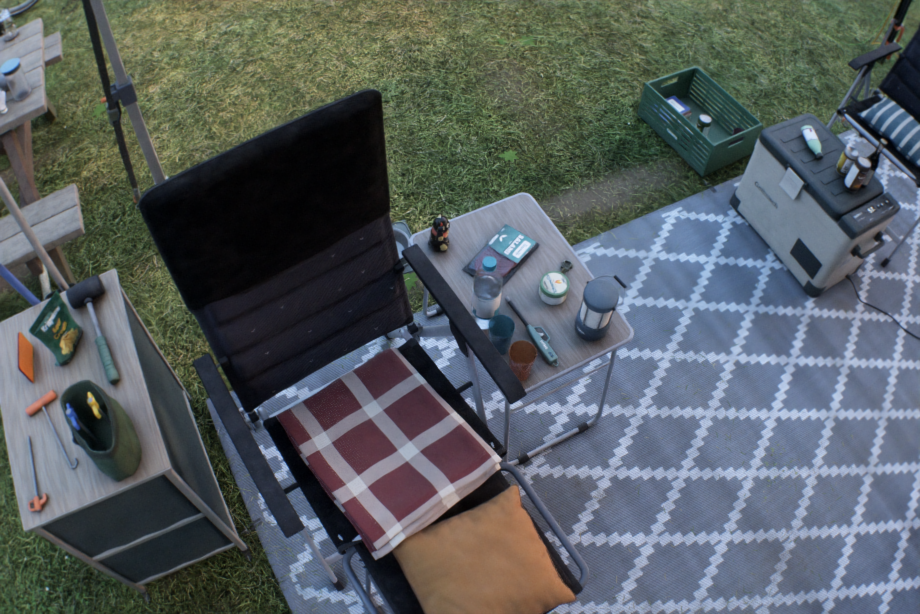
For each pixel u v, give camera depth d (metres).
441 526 1.627
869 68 2.572
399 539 1.592
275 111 3.121
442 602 1.518
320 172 1.437
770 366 2.458
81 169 2.916
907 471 2.223
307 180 1.435
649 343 2.498
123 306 1.645
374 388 1.842
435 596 1.529
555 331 1.927
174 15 3.611
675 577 2.035
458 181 2.900
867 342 2.530
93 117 3.119
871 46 3.752
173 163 2.933
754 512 2.152
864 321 2.585
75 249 2.659
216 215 1.341
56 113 3.141
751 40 3.634
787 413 2.355
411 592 1.599
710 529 2.122
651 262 2.699
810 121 2.596
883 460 2.251
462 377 2.402
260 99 3.171
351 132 1.401
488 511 1.642
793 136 2.530
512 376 1.677
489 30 3.514
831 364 2.469
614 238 2.758
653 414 2.344
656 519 2.141
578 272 2.039
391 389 1.833
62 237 2.148
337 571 2.021
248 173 1.316
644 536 2.110
